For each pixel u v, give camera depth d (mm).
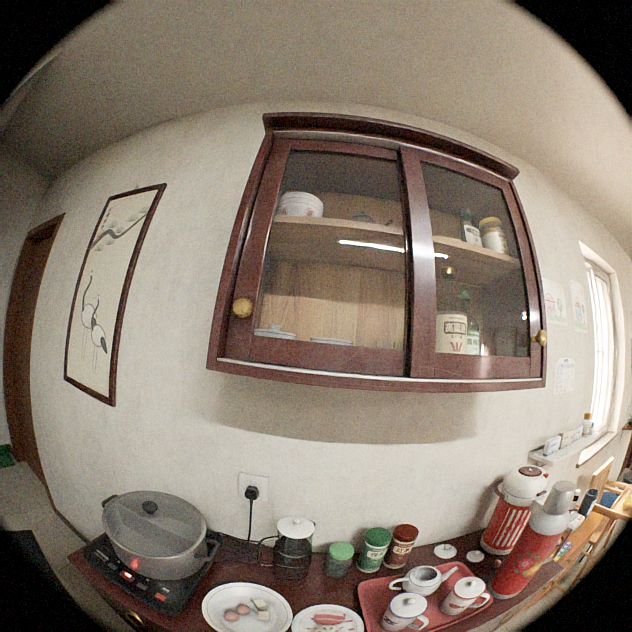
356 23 335
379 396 567
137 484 515
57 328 623
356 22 330
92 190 760
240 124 767
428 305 358
